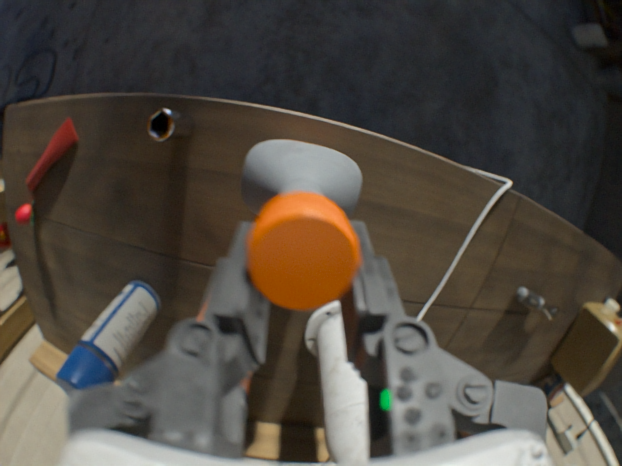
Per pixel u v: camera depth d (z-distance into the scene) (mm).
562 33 773
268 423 481
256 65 982
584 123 1045
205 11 842
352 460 159
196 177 279
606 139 1058
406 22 904
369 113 1089
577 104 994
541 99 1019
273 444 432
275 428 473
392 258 330
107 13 727
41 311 356
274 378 414
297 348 384
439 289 348
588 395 807
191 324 56
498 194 296
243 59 966
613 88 713
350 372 252
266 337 373
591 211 1305
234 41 926
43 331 383
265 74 1002
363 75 1019
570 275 377
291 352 387
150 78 950
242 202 294
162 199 286
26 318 399
